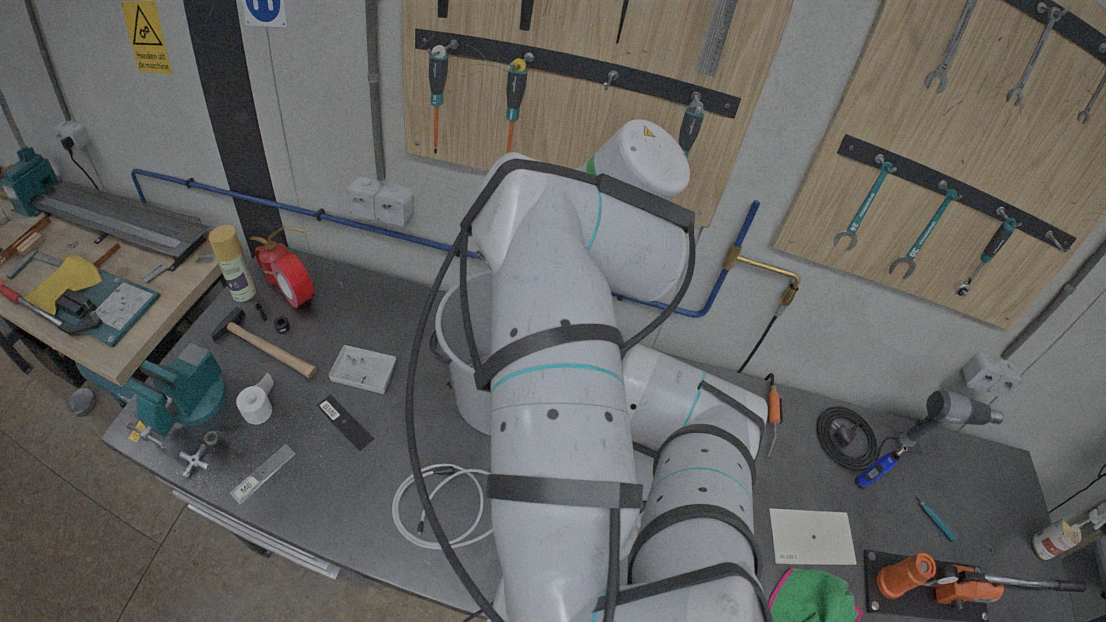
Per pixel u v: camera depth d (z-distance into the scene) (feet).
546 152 3.150
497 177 1.448
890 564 2.862
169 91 3.504
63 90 3.738
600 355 1.188
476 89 2.947
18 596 3.691
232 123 3.600
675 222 1.674
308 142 3.594
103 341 3.336
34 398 5.458
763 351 3.943
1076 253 2.493
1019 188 2.344
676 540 1.142
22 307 3.413
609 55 2.612
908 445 3.579
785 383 4.134
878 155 2.529
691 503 1.277
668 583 0.917
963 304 3.021
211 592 4.482
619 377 1.215
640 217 1.610
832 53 2.302
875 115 2.400
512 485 1.012
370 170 3.654
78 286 3.699
